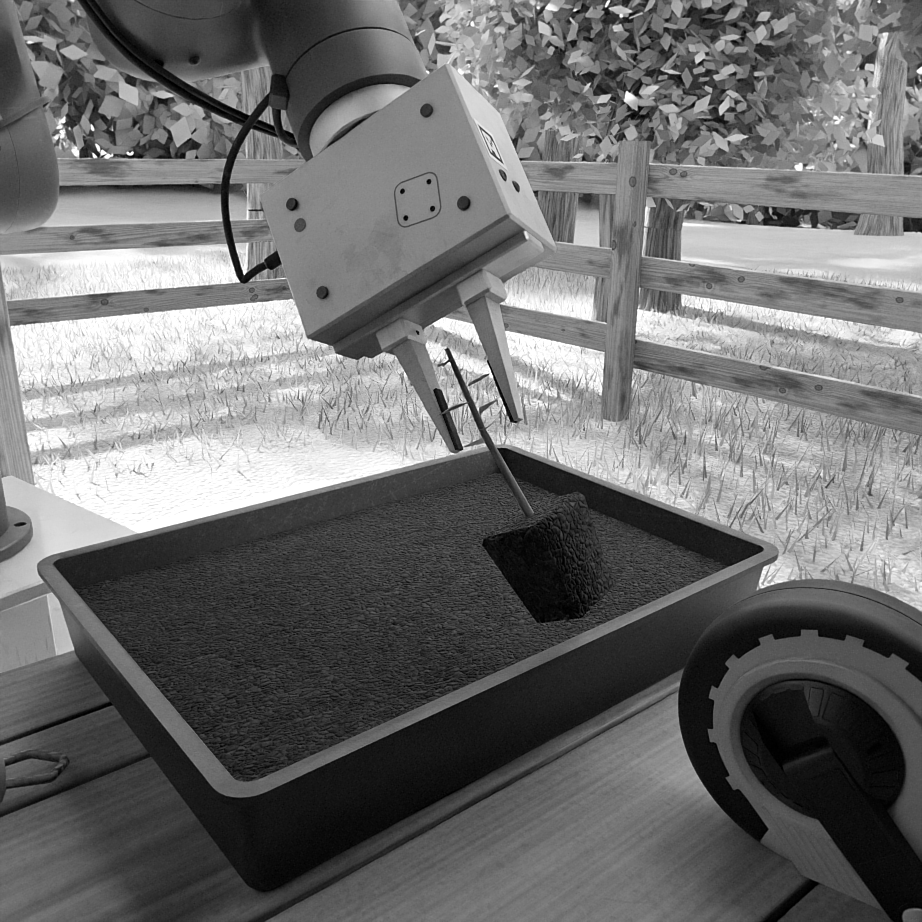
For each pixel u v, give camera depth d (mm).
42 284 7286
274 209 446
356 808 368
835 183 3193
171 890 355
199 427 3720
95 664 469
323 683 417
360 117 424
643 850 379
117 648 412
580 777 423
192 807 389
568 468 652
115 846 377
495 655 443
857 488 3318
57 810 397
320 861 366
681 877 366
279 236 443
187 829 387
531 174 4350
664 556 549
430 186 405
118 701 450
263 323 6163
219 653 439
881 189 3072
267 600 487
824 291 3306
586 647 423
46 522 704
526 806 404
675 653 495
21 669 502
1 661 663
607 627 437
